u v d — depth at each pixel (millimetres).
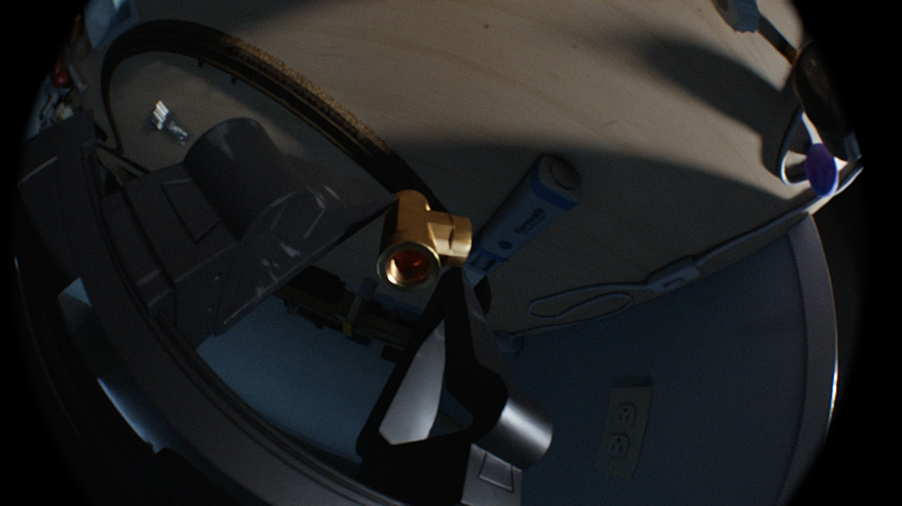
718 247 152
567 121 137
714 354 153
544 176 153
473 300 90
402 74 143
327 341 2518
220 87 172
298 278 2724
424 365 82
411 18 108
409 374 78
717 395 129
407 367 79
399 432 68
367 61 138
